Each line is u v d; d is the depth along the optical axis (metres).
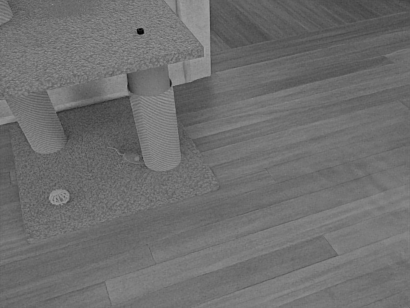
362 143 1.068
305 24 1.523
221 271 0.819
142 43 0.707
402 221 0.893
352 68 1.312
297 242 0.862
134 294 0.789
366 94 1.215
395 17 1.544
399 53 1.368
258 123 1.135
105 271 0.825
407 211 0.912
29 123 0.952
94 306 0.774
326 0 1.659
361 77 1.276
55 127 1.000
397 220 0.895
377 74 1.286
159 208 0.935
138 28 0.729
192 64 1.239
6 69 0.660
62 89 1.151
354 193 0.952
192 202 0.945
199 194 0.958
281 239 0.868
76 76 0.651
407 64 1.321
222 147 1.071
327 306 0.763
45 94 0.935
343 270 0.814
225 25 1.533
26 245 0.873
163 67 0.769
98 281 0.810
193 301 0.776
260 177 0.994
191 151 1.034
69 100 1.187
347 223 0.893
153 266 0.831
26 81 0.634
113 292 0.793
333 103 1.189
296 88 1.245
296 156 1.041
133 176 0.978
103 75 0.667
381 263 0.823
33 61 0.675
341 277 0.804
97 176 0.981
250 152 1.055
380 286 0.788
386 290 0.782
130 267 0.830
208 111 1.177
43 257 0.852
